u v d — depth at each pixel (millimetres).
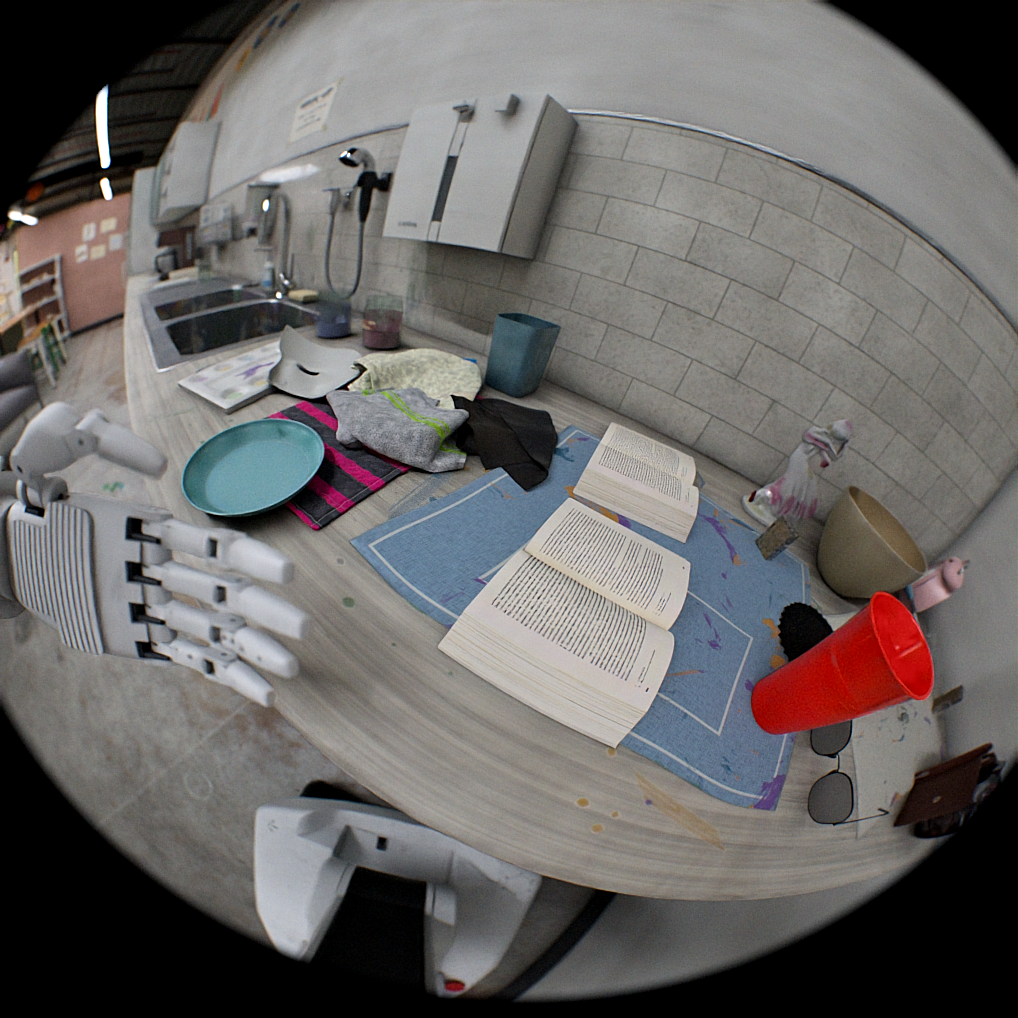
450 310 642
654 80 228
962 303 164
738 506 428
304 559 214
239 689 77
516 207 384
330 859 150
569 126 323
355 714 139
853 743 132
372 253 658
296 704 130
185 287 907
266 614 84
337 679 153
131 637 60
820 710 121
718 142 260
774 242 314
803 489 361
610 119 304
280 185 678
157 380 325
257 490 240
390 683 163
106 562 59
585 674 177
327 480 280
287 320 787
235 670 80
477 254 548
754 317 388
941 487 292
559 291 518
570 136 343
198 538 87
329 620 183
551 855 85
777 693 162
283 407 357
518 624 196
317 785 404
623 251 433
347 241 674
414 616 206
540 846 91
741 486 481
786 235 298
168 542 81
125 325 468
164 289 858
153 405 281
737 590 291
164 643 72
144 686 407
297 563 209
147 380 317
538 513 322
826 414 389
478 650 189
